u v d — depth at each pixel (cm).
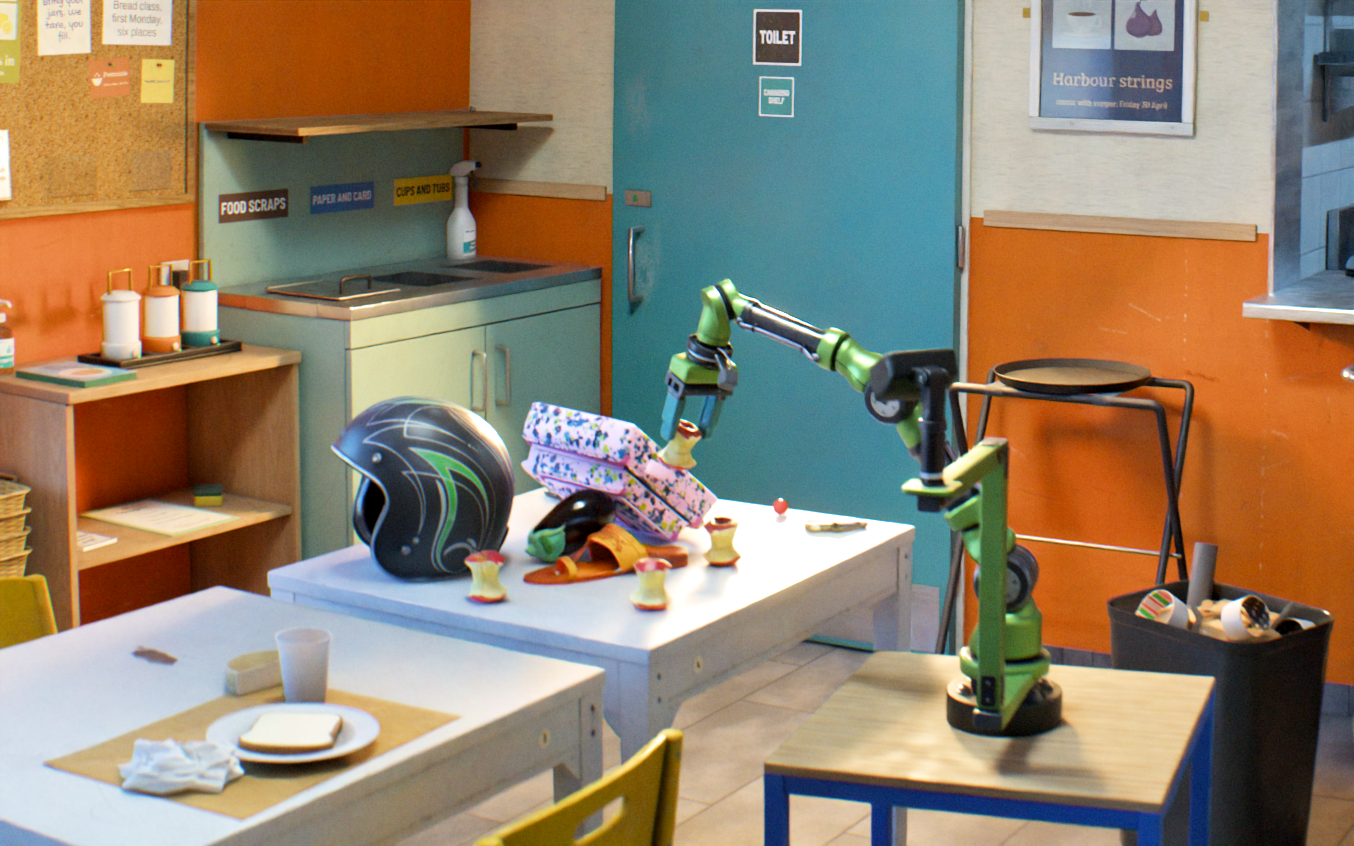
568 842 208.0
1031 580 291.9
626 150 541.5
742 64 527.1
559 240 556.8
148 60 460.0
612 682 274.4
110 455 449.6
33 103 429.2
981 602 273.3
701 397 531.2
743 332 526.1
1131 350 488.3
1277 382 473.4
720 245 529.2
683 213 534.0
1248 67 477.5
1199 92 482.4
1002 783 269.5
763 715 460.7
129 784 208.9
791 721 457.1
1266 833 366.8
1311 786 375.3
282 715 230.7
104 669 249.4
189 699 240.5
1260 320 475.3
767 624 300.9
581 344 536.3
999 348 502.4
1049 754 281.0
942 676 315.5
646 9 539.5
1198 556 398.0
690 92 533.5
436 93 557.1
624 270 541.4
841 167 514.9
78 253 442.2
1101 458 491.0
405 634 272.7
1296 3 487.3
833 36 516.4
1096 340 492.0
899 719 294.8
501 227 565.0
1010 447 500.9
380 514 297.2
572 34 555.7
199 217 475.3
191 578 471.2
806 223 518.8
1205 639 365.4
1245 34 477.9
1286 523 471.8
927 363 250.0
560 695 252.9
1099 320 491.8
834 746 282.7
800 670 494.9
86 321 444.0
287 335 463.2
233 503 456.5
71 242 440.3
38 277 431.6
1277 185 475.0
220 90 482.9
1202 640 365.9
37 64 430.2
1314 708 373.4
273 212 496.2
